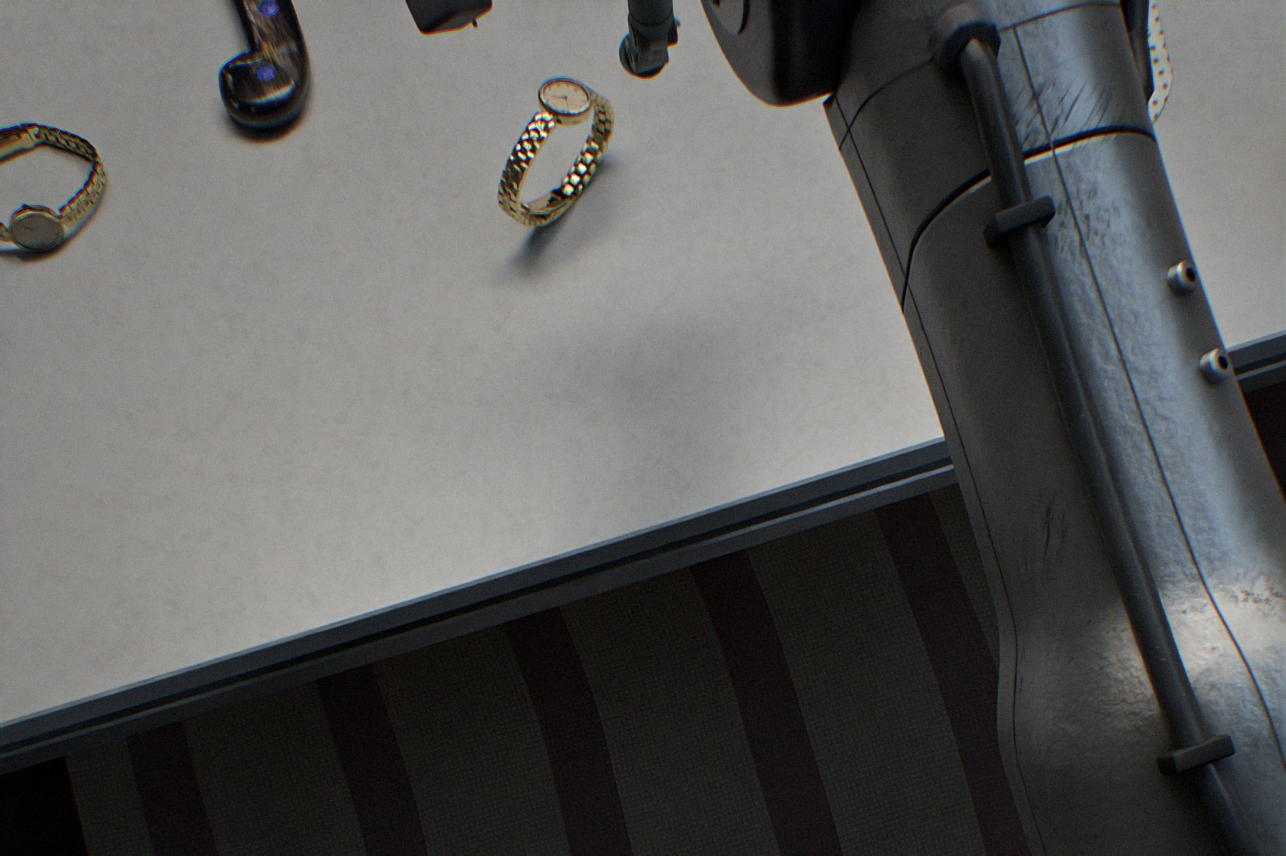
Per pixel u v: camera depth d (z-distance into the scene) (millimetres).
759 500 879
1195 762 369
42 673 864
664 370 895
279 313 911
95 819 1611
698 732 1613
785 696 1619
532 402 893
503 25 952
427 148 933
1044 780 404
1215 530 389
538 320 905
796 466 879
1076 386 382
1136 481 388
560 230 918
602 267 912
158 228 926
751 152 926
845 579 1647
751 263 909
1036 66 386
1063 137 387
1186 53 932
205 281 917
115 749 1628
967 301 396
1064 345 382
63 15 962
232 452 891
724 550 938
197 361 905
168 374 904
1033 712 407
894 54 390
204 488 887
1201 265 900
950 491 1667
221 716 1633
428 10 674
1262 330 889
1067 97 387
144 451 893
